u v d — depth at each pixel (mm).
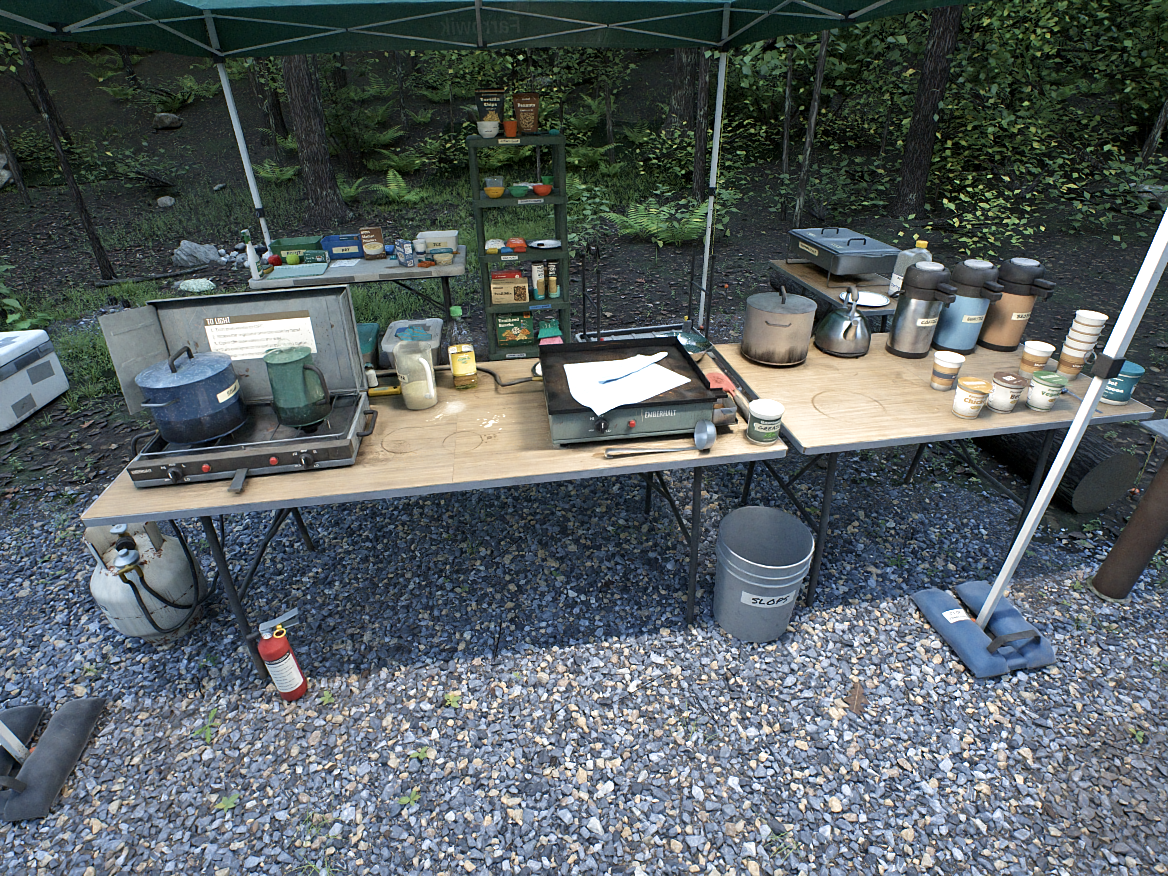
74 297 5372
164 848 1377
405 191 9077
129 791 1505
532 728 1669
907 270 2000
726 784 1520
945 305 1928
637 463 1525
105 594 1747
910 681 1761
